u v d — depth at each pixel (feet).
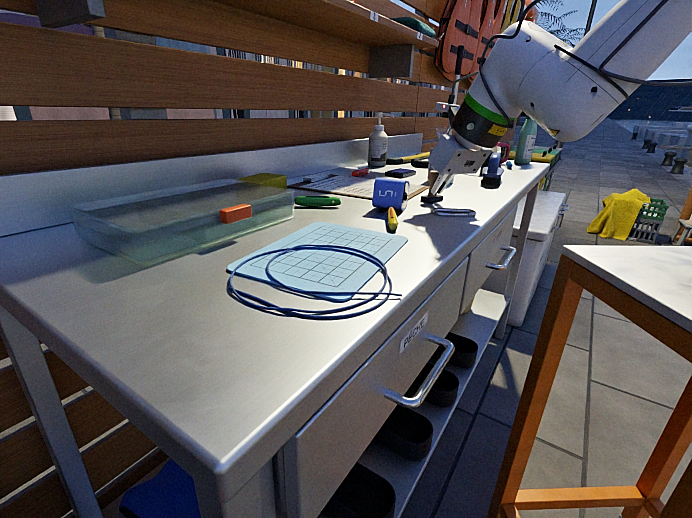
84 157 2.106
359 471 2.769
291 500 1.027
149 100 2.330
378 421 1.409
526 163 4.823
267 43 2.996
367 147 4.495
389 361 1.349
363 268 1.523
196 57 2.521
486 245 2.436
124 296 1.277
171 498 2.657
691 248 2.093
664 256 1.963
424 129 6.115
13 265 1.492
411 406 1.347
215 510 0.859
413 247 1.804
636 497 2.886
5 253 1.605
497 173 3.305
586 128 1.709
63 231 1.894
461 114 2.207
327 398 0.978
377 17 2.979
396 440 3.012
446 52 5.379
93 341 1.033
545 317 2.255
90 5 1.519
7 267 1.472
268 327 1.120
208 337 1.064
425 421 3.188
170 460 2.942
